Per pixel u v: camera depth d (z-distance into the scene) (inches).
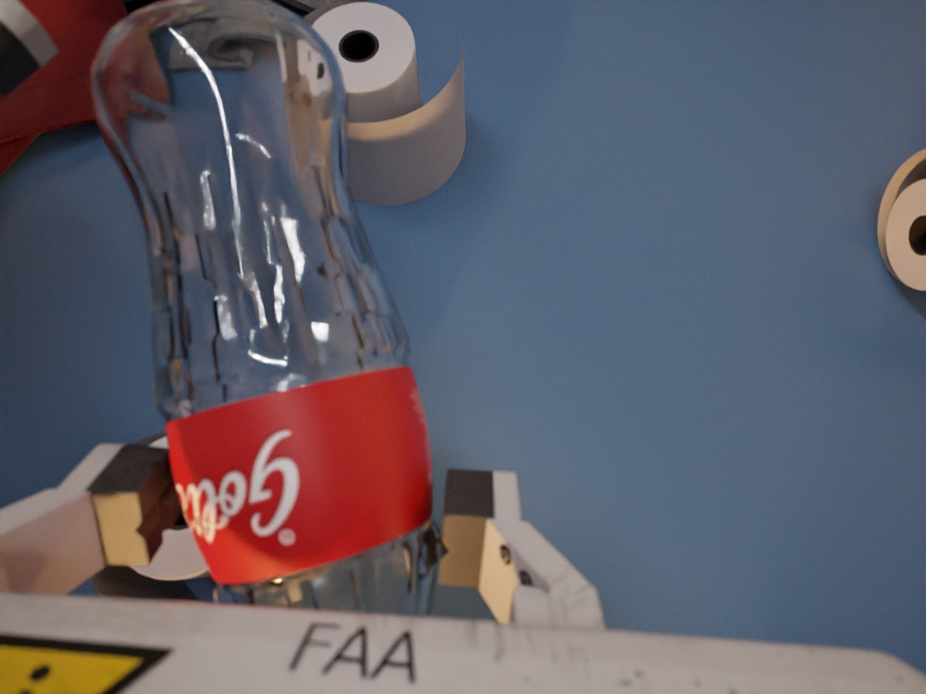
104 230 11.16
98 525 4.78
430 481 5.22
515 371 10.18
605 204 11.12
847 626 8.91
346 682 3.06
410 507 4.83
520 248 10.88
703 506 9.46
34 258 11.01
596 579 9.16
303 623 3.36
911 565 9.14
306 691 3.01
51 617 3.27
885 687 3.29
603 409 9.95
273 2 11.80
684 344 10.27
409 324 10.48
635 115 11.69
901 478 9.53
